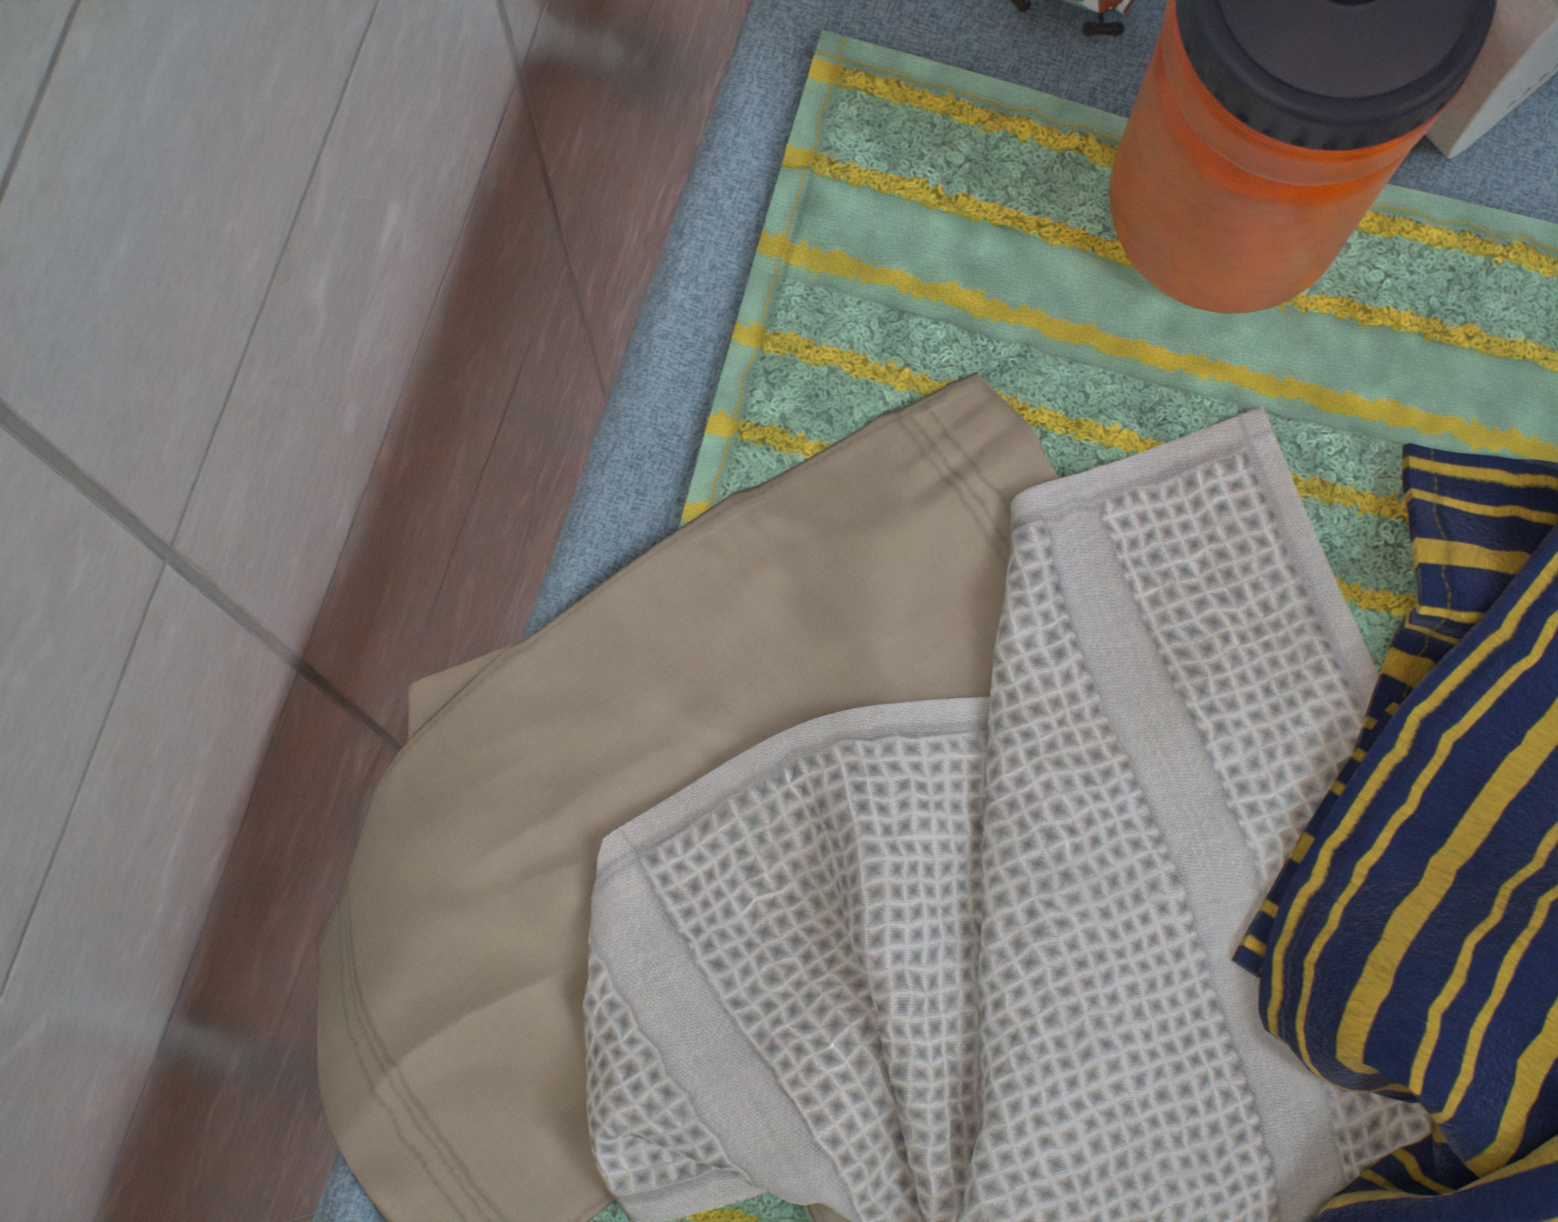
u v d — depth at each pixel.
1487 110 0.808
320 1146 1.304
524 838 0.820
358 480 0.910
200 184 0.643
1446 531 0.826
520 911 0.815
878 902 0.791
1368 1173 0.805
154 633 0.731
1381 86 0.667
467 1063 0.814
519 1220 0.808
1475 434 0.843
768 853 0.816
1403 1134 0.811
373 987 0.828
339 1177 0.818
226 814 0.883
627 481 0.845
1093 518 0.831
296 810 0.989
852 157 0.855
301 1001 1.127
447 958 0.816
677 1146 0.790
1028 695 0.810
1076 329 0.848
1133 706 0.819
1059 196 0.854
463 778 0.830
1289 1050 0.806
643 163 1.273
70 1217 0.858
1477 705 0.812
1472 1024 0.768
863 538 0.827
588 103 1.089
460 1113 0.813
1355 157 0.694
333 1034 0.837
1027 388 0.845
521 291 1.082
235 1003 0.997
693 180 0.862
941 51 0.864
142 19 0.569
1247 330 0.848
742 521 0.837
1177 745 0.816
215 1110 1.027
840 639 0.824
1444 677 0.811
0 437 0.569
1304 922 0.797
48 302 0.571
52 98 0.535
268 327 0.741
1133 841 0.804
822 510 0.836
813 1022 0.794
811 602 0.828
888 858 0.796
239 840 0.915
